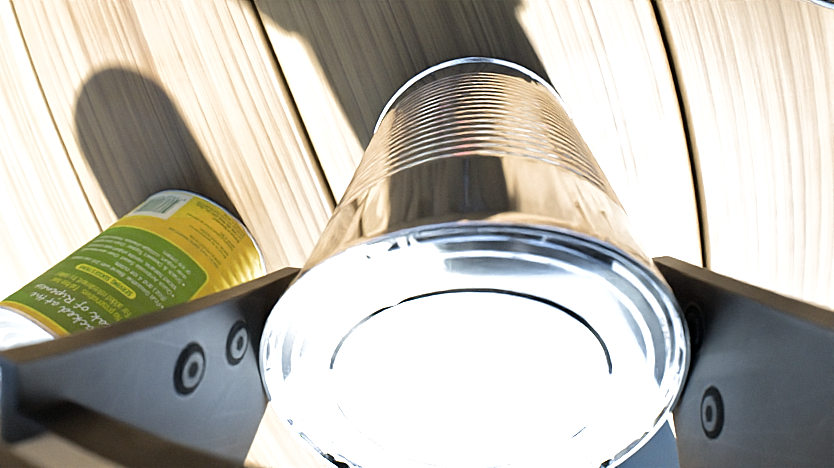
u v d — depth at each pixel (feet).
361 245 0.208
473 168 0.243
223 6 0.636
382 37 0.553
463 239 0.193
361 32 0.563
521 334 0.182
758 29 0.361
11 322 0.410
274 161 0.627
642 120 0.431
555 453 0.174
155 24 0.684
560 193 0.206
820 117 0.321
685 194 0.407
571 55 0.463
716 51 0.387
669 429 0.270
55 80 0.788
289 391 0.241
